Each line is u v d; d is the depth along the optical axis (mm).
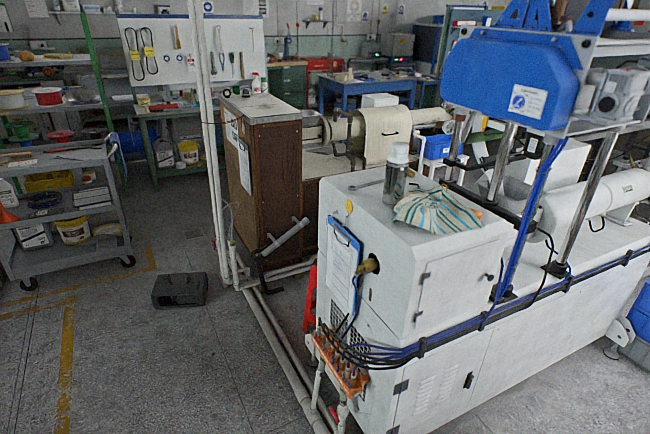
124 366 2098
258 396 1960
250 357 2172
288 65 6293
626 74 961
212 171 2215
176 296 2468
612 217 2006
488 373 1695
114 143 2491
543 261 1665
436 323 1299
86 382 2005
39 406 1883
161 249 3071
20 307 2468
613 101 992
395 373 1330
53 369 2069
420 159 2903
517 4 1150
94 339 2256
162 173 3897
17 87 5069
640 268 1987
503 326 1548
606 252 1739
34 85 5203
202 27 1830
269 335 2248
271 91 6971
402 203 1287
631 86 961
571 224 1484
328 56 5117
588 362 2202
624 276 1931
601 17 967
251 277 2726
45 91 3246
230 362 2138
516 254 1337
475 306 1370
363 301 1428
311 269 2131
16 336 2260
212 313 2465
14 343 2215
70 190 2796
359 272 1285
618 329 2156
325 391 1995
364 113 2721
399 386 1371
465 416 1894
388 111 2800
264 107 2389
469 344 1481
